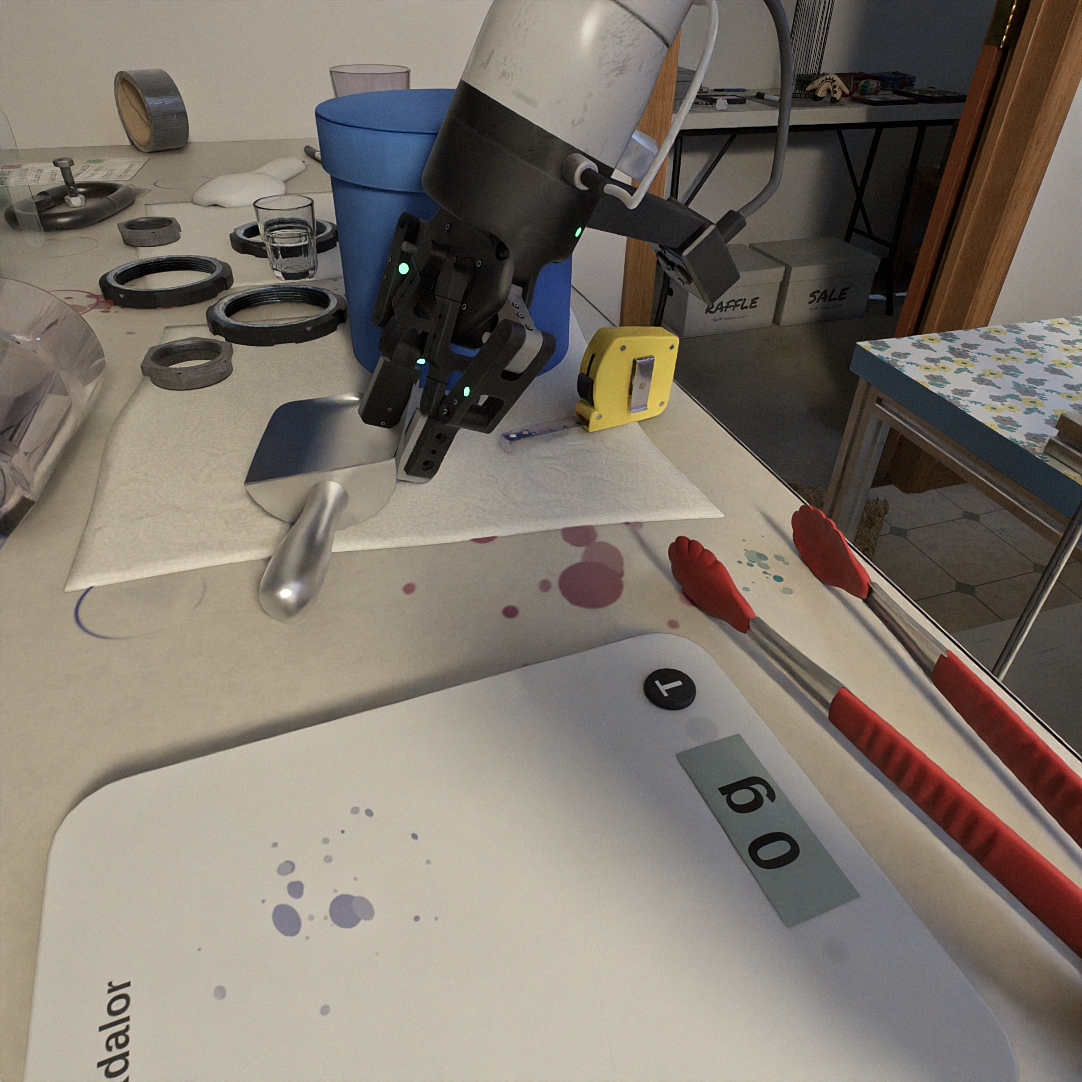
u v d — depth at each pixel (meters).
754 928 0.207
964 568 1.833
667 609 0.335
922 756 0.245
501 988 0.194
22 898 0.228
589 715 0.264
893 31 2.910
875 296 3.322
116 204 0.799
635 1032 0.186
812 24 2.799
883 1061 0.182
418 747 0.252
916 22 2.918
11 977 0.210
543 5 0.290
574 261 1.411
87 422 0.455
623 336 0.428
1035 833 0.252
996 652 1.283
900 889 0.235
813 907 0.211
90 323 0.573
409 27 1.124
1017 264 1.759
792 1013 0.190
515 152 0.309
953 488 2.113
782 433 2.339
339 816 0.231
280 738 0.253
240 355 0.531
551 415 0.471
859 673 0.307
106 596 0.334
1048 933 0.226
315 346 0.546
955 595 1.753
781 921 0.209
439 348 0.351
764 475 0.423
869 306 3.223
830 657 0.313
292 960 0.198
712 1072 0.180
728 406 2.473
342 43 1.109
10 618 0.322
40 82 1.026
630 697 0.271
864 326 3.044
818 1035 0.187
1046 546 1.909
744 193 3.090
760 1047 0.184
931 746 0.279
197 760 0.246
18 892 0.229
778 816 0.234
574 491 0.405
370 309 0.482
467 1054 0.182
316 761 0.247
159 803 0.233
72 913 0.206
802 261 2.929
